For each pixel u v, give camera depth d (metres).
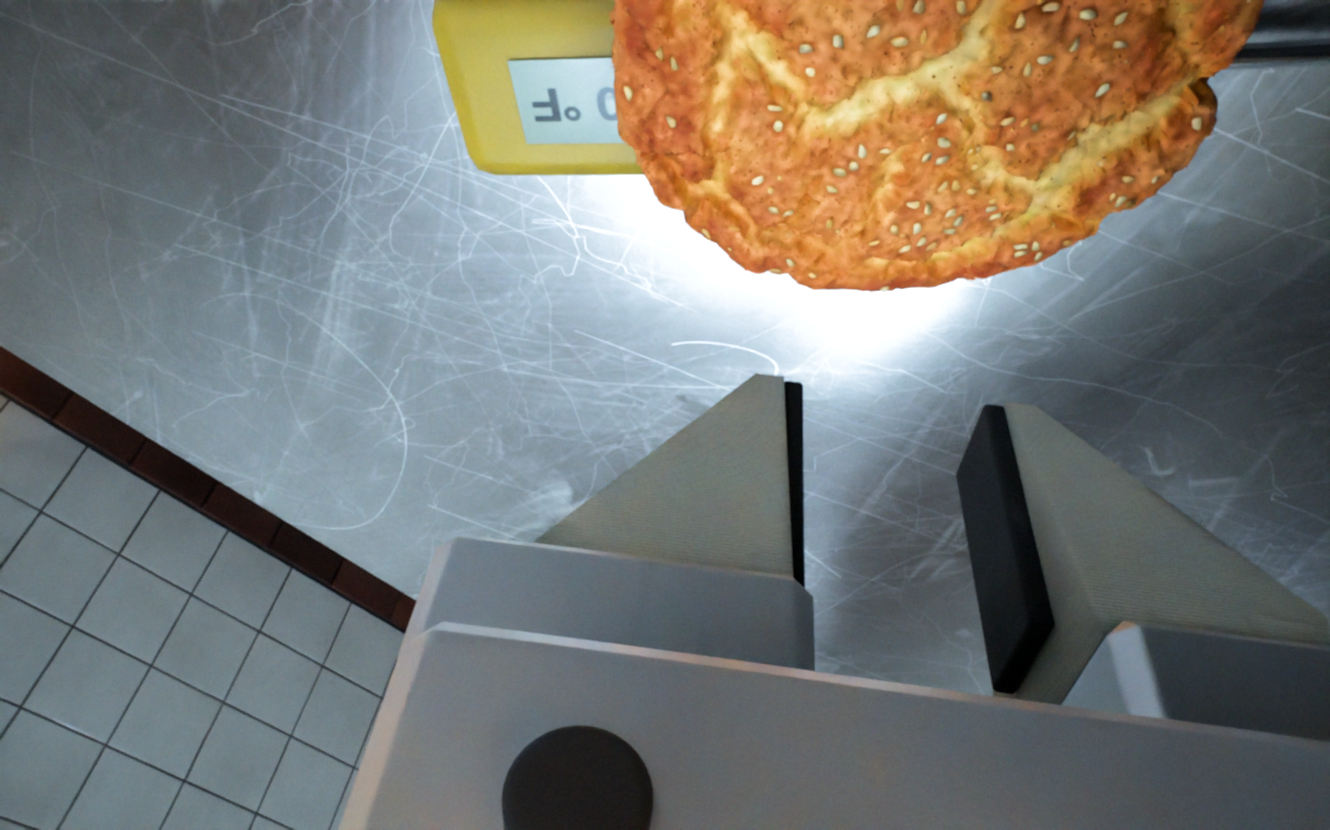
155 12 0.197
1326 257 0.186
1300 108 0.166
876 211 0.167
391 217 0.226
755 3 0.139
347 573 2.173
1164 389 0.219
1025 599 0.080
